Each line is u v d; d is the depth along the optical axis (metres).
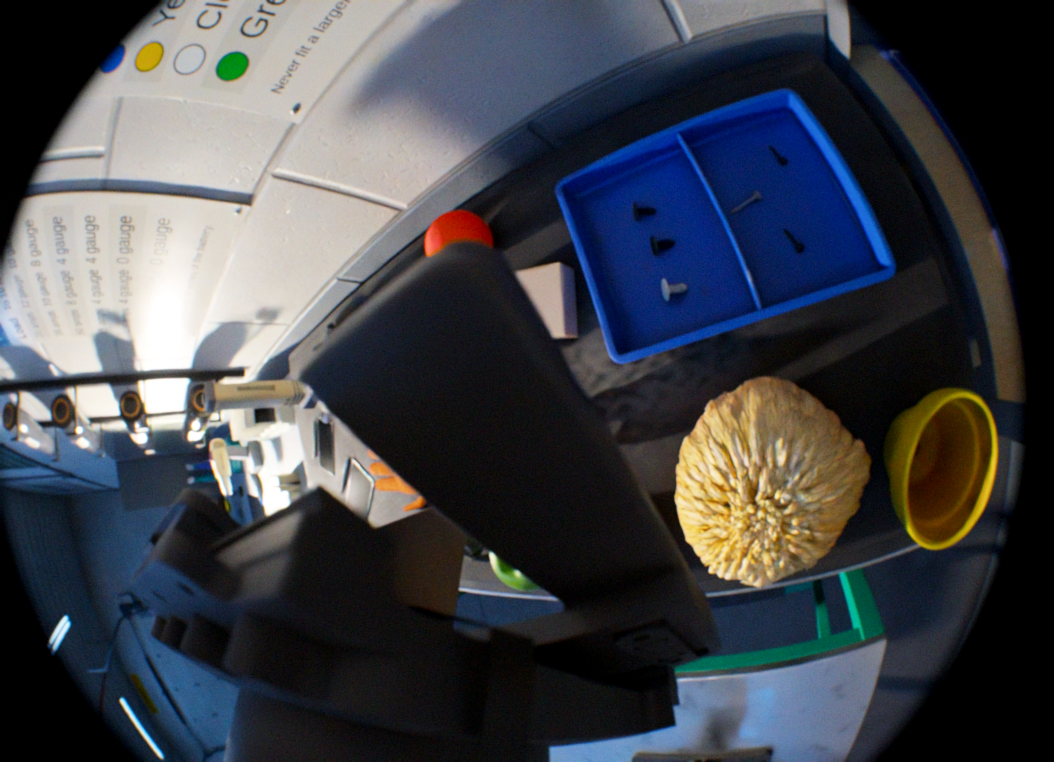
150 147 0.168
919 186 0.289
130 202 0.204
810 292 0.224
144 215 0.235
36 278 0.154
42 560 1.174
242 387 0.553
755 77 0.211
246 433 0.982
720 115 0.223
